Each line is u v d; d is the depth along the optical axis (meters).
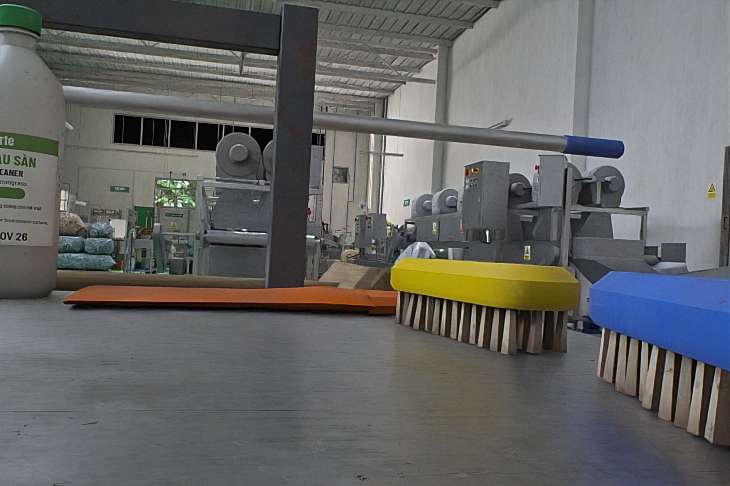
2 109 0.511
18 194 0.517
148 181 22.077
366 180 23.795
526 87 11.618
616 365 0.284
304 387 0.248
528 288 0.349
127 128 21.906
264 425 0.192
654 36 8.208
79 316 0.429
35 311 0.444
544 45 11.043
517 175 6.959
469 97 14.296
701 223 7.237
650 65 8.255
